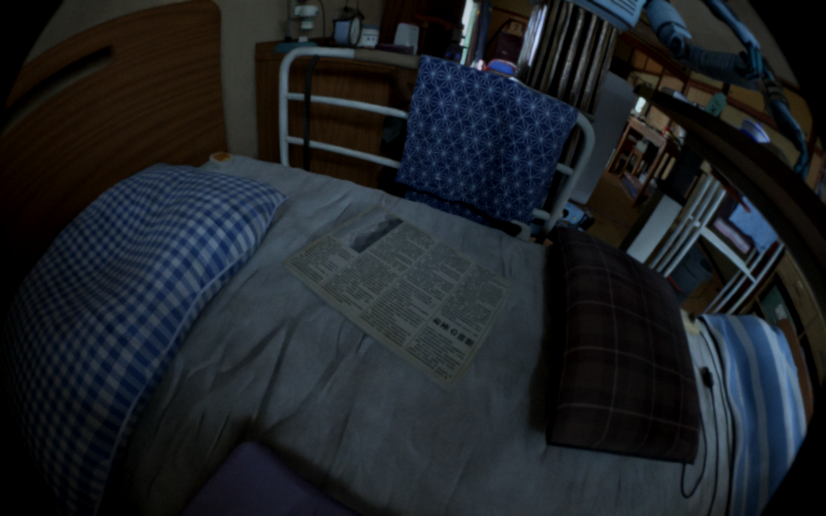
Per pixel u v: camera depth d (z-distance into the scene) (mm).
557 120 414
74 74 149
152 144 401
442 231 498
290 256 381
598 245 415
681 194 420
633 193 2010
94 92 201
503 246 502
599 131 1259
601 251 396
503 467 242
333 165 778
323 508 162
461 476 233
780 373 176
